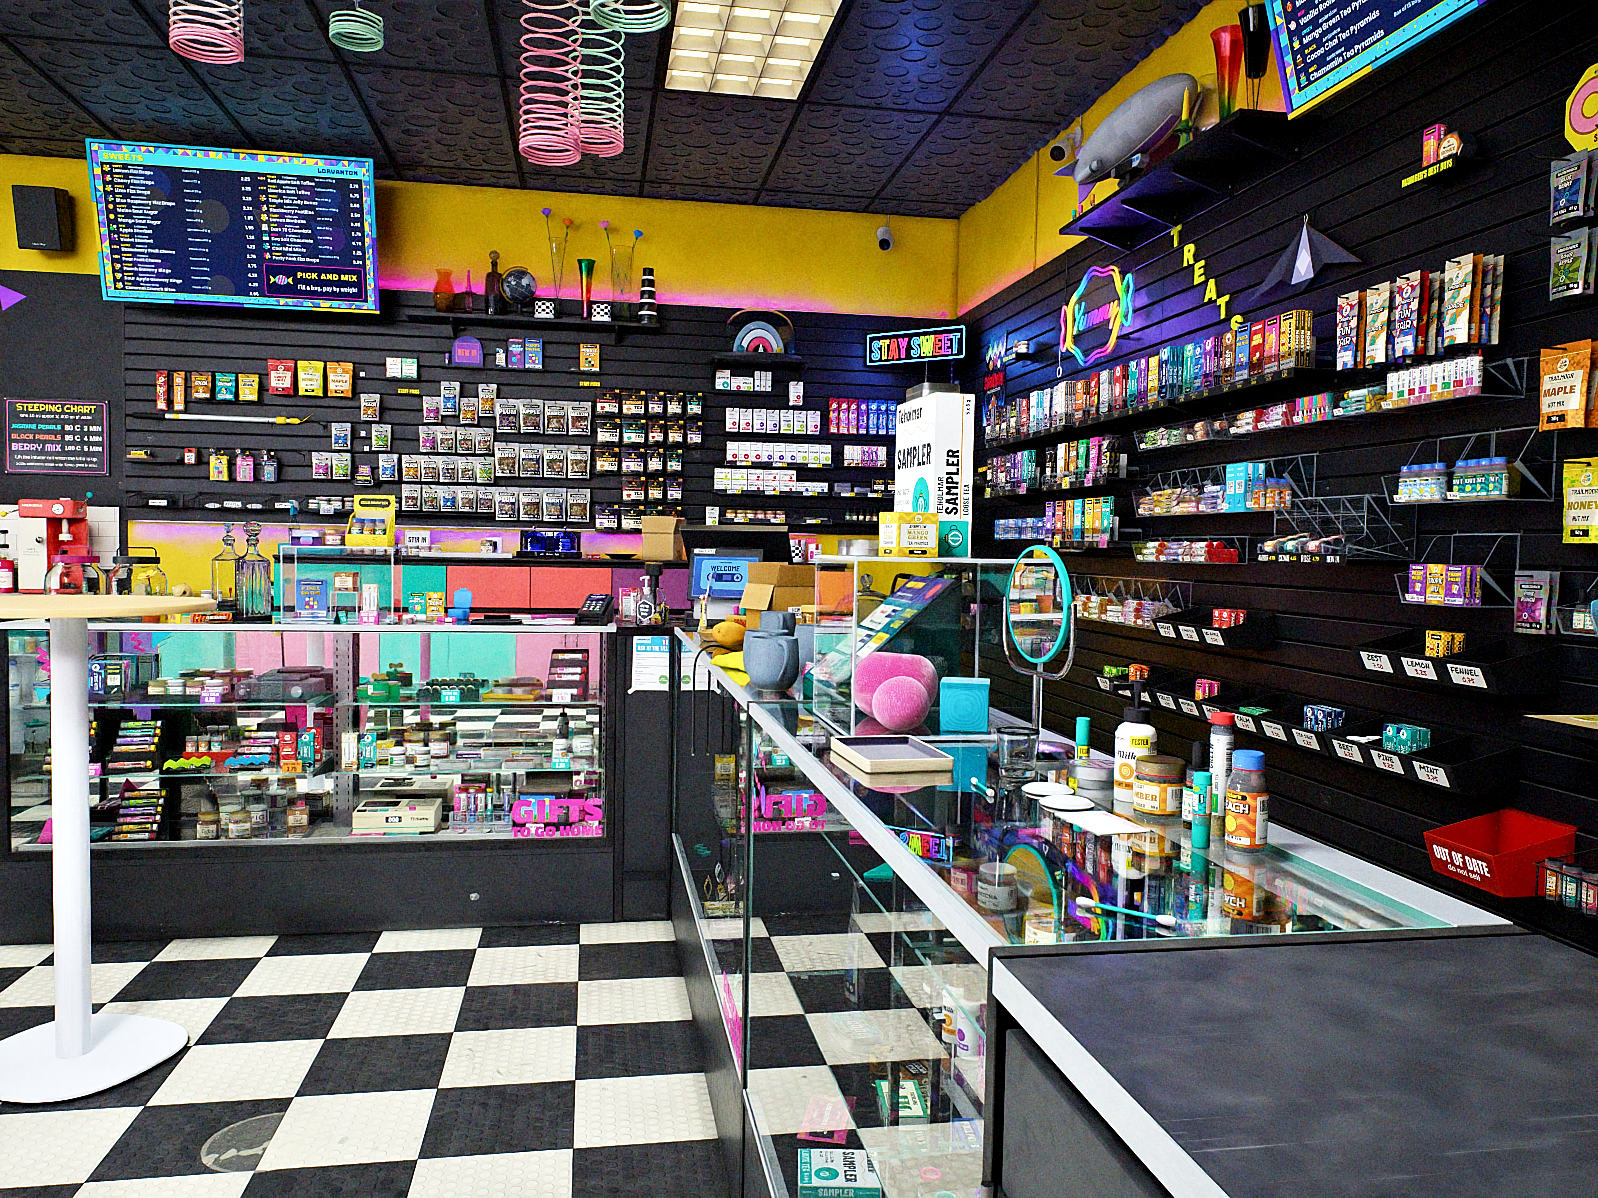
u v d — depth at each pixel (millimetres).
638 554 6282
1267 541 3159
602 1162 2273
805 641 2454
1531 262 2497
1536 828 2465
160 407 5784
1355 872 967
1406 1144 523
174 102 4967
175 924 3483
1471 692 2655
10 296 5695
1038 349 5256
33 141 5486
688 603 5851
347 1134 2362
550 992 3126
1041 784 1283
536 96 3142
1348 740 2821
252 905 3517
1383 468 2957
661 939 3561
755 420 6274
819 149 5423
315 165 5448
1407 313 2697
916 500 1726
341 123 5192
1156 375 3809
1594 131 2338
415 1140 2344
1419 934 814
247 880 3511
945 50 4309
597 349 6130
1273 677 3424
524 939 3538
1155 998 689
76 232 5732
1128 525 4358
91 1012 2683
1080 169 4269
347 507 5940
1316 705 3215
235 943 3458
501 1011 2994
